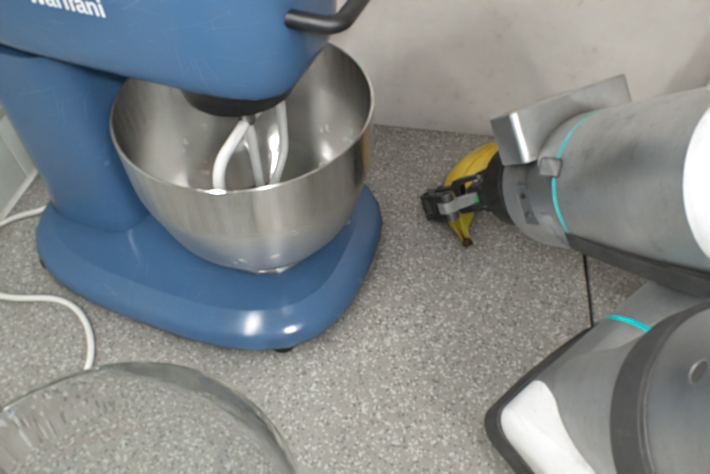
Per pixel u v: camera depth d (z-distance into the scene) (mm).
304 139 561
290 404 475
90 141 473
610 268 564
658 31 576
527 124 378
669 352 203
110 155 495
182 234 420
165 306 498
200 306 496
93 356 499
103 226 548
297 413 470
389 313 532
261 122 559
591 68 621
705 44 579
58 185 525
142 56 348
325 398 479
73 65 429
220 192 369
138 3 317
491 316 529
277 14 311
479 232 594
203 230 402
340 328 522
